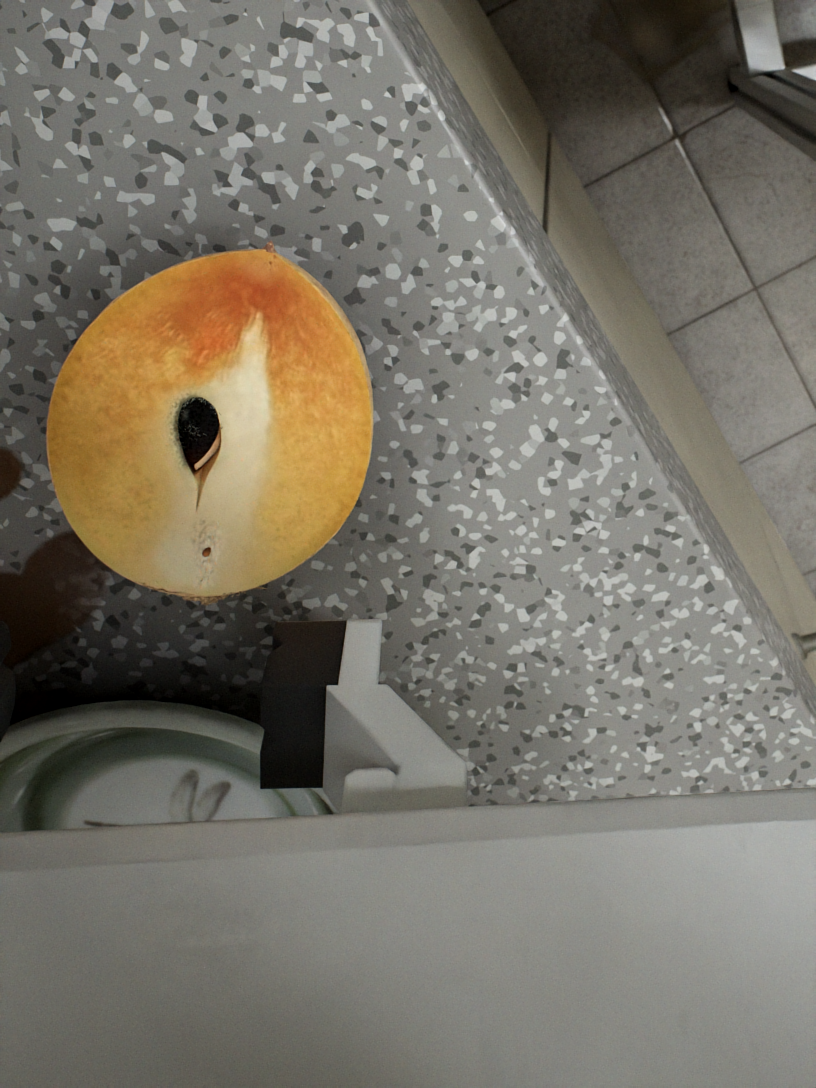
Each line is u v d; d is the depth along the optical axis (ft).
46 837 0.301
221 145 0.590
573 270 1.876
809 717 0.833
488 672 0.770
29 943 0.267
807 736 0.841
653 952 0.299
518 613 0.752
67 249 0.602
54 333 0.621
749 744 0.835
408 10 0.670
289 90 0.583
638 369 2.072
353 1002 0.269
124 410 0.559
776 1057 0.276
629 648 0.779
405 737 0.399
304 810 0.757
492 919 0.299
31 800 0.719
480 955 0.288
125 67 0.567
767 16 2.990
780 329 3.898
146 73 0.569
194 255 0.614
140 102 0.575
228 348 0.553
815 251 3.788
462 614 0.745
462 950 0.288
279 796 0.752
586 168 3.545
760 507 3.456
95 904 0.281
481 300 0.650
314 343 0.559
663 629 0.776
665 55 3.427
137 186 0.593
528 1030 0.270
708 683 0.803
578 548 0.736
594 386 0.685
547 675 0.778
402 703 0.420
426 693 0.770
